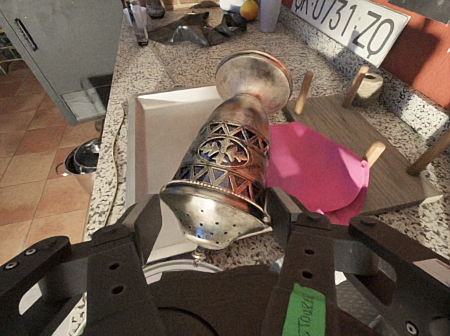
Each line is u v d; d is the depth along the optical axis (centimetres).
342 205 30.3
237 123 11.9
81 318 24.9
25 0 93.8
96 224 32.4
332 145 36.9
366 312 23.8
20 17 96.8
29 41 100.9
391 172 36.1
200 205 9.8
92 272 5.3
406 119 47.4
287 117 48.5
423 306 5.6
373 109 51.0
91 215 33.4
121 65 66.2
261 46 75.2
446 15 32.4
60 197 144.6
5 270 6.3
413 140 44.1
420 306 5.7
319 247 6.0
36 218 134.9
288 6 86.3
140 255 9.4
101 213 33.6
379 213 33.2
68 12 101.9
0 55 289.9
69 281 7.5
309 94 55.3
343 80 59.9
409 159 40.7
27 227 130.9
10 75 253.9
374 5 51.5
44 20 100.6
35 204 141.2
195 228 10.5
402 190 33.8
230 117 12.2
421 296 5.7
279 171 35.7
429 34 42.0
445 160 40.5
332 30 64.3
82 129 190.1
